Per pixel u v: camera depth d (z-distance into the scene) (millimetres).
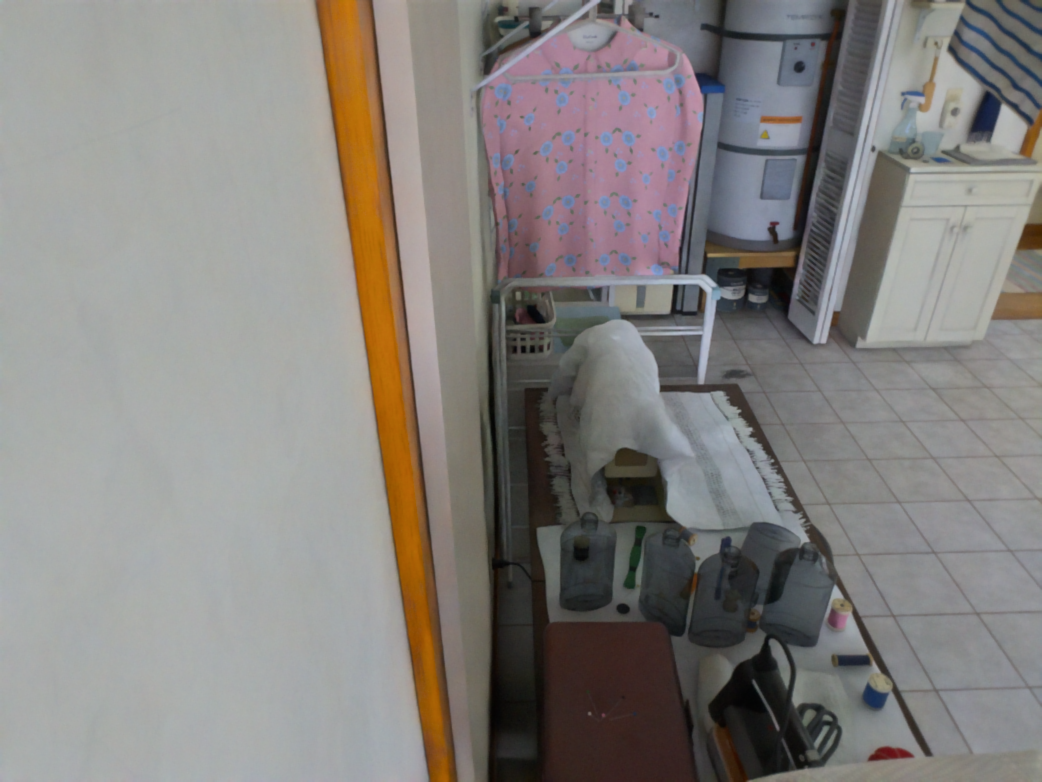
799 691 1048
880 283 3260
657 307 3787
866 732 994
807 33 3215
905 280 3257
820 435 2893
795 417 3006
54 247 128
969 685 1902
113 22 148
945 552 2325
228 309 205
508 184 1775
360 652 363
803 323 3610
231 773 200
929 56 3058
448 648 567
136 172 156
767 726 911
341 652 325
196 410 184
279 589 244
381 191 350
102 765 139
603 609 1189
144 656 155
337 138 330
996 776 221
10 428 116
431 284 406
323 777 291
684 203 1832
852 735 989
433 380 437
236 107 214
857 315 3484
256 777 219
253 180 227
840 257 3295
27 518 119
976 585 2201
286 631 250
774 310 3895
